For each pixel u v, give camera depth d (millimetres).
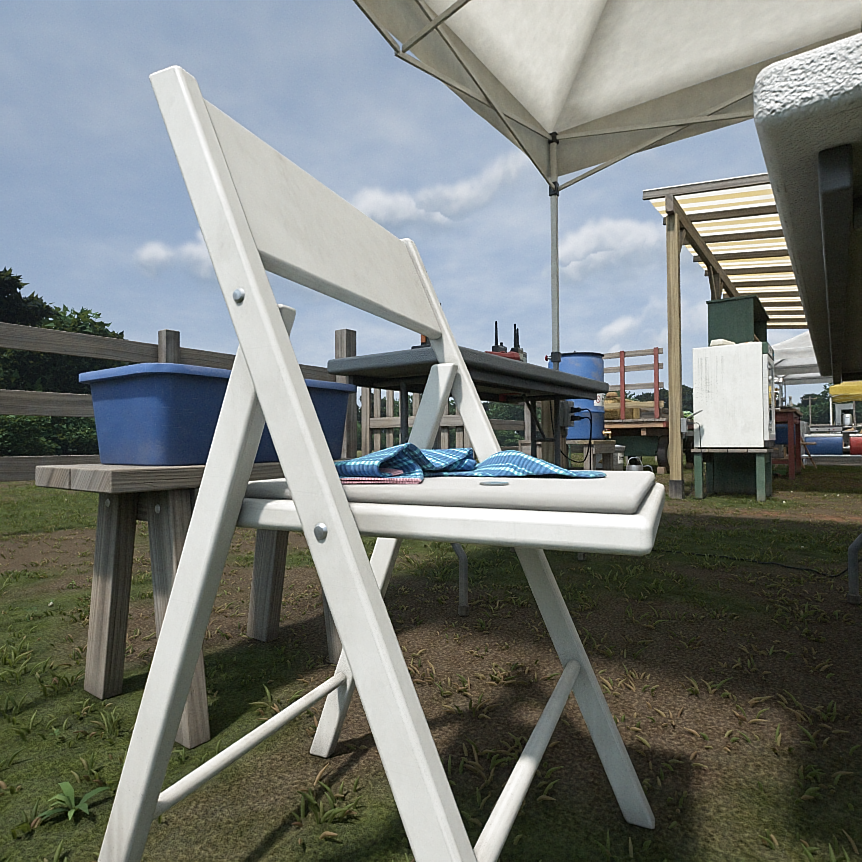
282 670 1206
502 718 990
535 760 514
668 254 4793
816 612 1588
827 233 479
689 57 2524
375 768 840
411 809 363
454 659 1261
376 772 830
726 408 4648
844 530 3012
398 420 4811
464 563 1575
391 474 516
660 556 2333
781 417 6991
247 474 479
